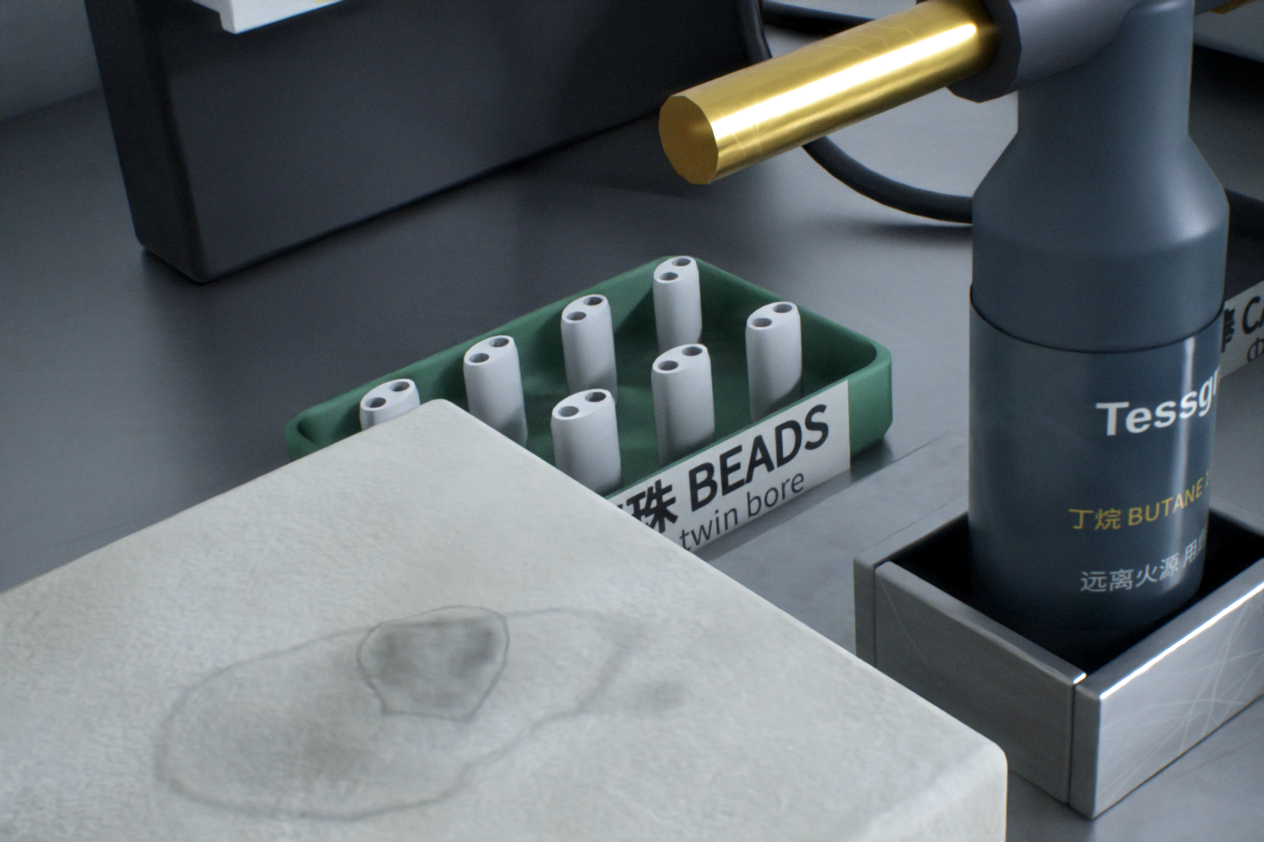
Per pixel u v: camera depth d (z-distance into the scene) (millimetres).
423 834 208
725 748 216
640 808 208
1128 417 278
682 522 381
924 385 434
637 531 254
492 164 552
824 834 202
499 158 552
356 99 516
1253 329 426
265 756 221
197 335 485
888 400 408
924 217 508
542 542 254
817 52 234
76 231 548
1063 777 294
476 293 492
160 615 247
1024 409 284
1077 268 268
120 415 453
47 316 502
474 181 553
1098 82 260
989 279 281
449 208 538
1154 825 291
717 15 584
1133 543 290
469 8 528
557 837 206
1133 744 292
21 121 629
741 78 228
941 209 499
